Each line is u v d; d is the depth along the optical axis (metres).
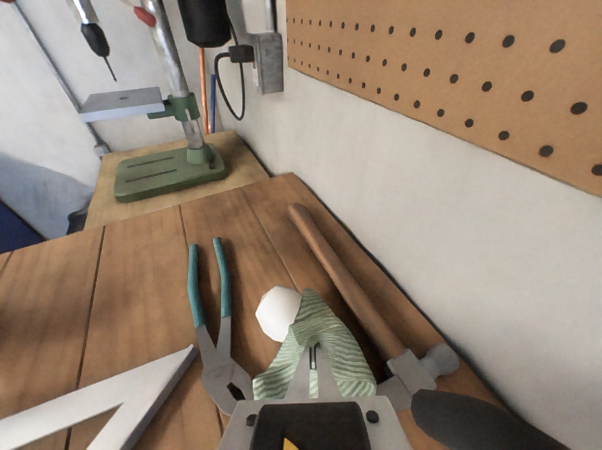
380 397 0.127
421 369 0.243
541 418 0.221
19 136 1.059
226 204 0.484
